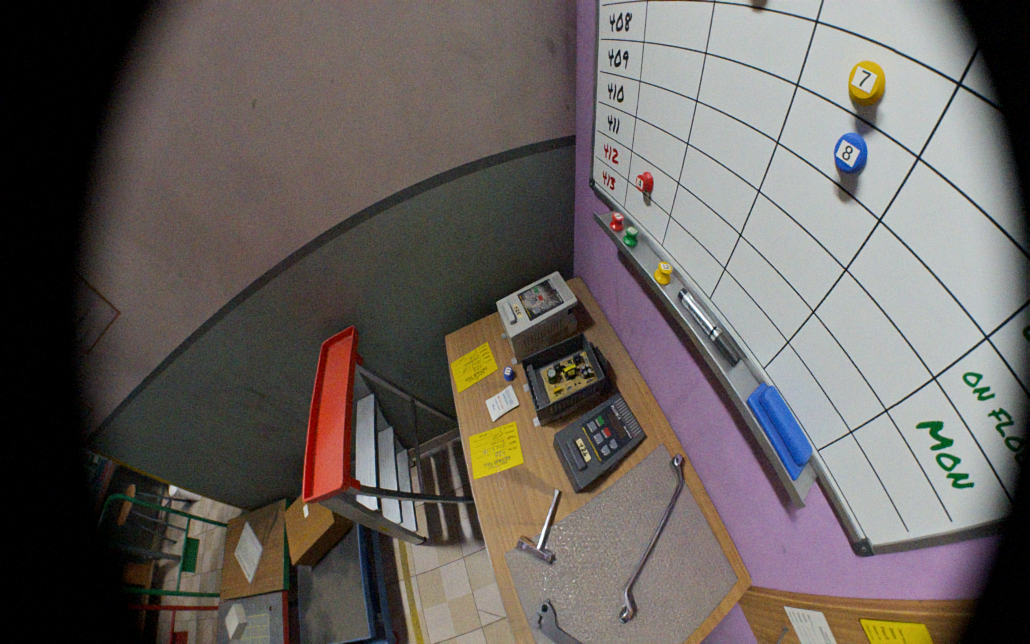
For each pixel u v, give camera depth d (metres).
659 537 0.425
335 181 0.390
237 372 0.445
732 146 0.230
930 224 0.065
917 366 0.088
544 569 0.410
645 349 0.602
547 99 0.505
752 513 0.343
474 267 0.719
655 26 0.249
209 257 0.272
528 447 0.550
